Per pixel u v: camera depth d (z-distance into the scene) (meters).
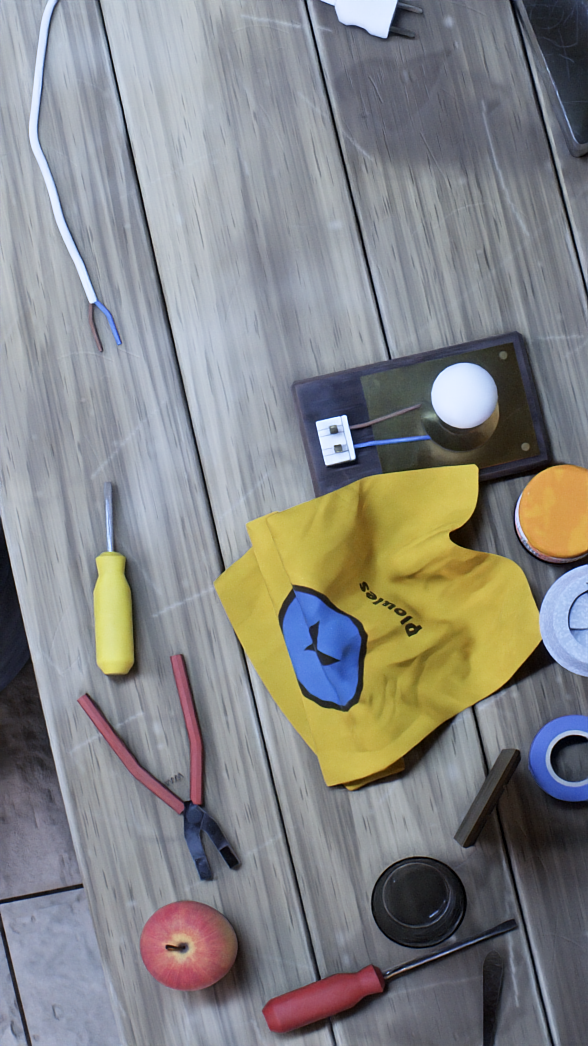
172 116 1.928
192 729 1.813
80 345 1.888
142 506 1.860
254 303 1.894
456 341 1.886
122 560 1.835
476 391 1.743
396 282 1.897
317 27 1.943
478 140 1.921
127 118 1.929
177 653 1.835
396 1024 1.770
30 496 1.863
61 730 1.822
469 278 1.897
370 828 1.804
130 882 1.796
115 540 1.855
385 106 1.928
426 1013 1.771
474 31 1.941
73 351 1.887
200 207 1.912
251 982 1.778
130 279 1.900
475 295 1.894
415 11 1.932
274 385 1.880
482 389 1.746
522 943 1.782
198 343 1.888
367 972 1.761
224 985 1.778
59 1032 2.584
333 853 1.800
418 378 1.862
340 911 1.790
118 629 1.812
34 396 1.880
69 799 1.811
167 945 1.719
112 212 1.911
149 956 1.731
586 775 1.811
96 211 1.912
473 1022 1.769
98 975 2.599
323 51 1.938
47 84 1.935
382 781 1.812
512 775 1.811
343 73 1.934
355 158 1.919
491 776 1.758
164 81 1.934
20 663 2.596
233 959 1.740
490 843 1.800
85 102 1.931
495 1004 1.768
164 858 1.800
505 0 1.946
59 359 1.886
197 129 1.926
